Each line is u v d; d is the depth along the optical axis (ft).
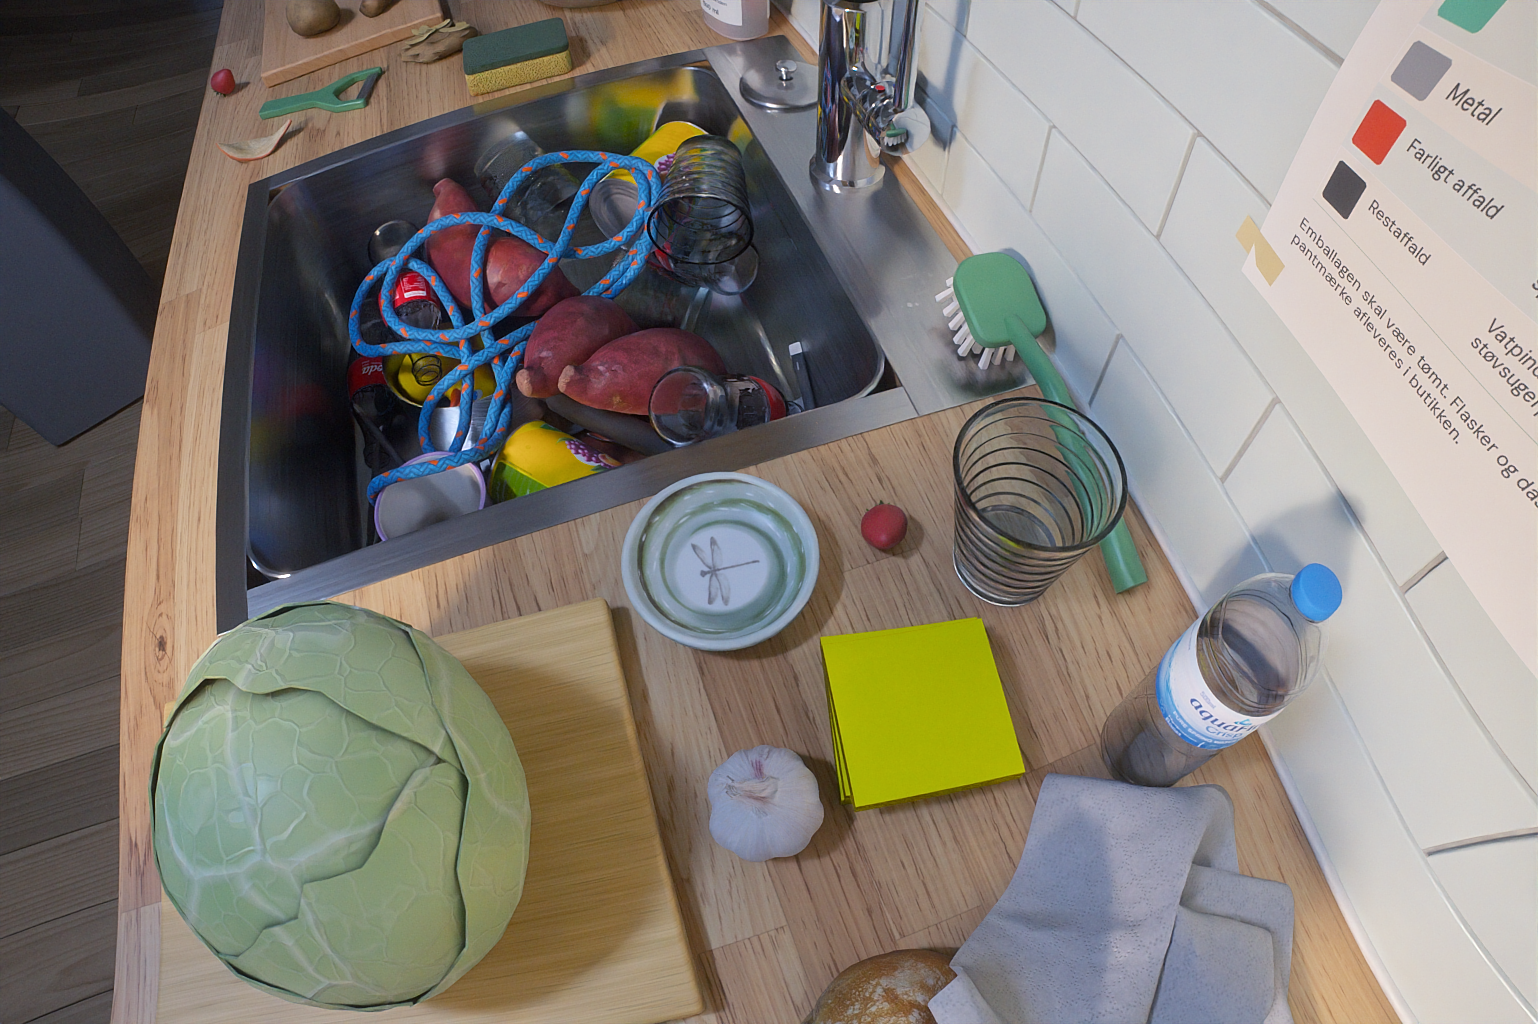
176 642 1.411
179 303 1.872
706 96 2.333
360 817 0.825
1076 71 1.278
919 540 1.515
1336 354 0.954
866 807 1.205
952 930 1.193
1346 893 1.161
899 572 1.485
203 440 1.646
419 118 2.210
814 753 1.333
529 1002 1.086
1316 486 1.072
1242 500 1.253
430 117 2.208
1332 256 0.903
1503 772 0.844
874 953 1.179
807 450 1.608
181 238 2.009
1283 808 1.258
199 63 8.192
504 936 1.133
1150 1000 0.989
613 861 1.193
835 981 1.081
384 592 1.467
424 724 0.910
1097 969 1.052
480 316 2.084
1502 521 0.771
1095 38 1.205
